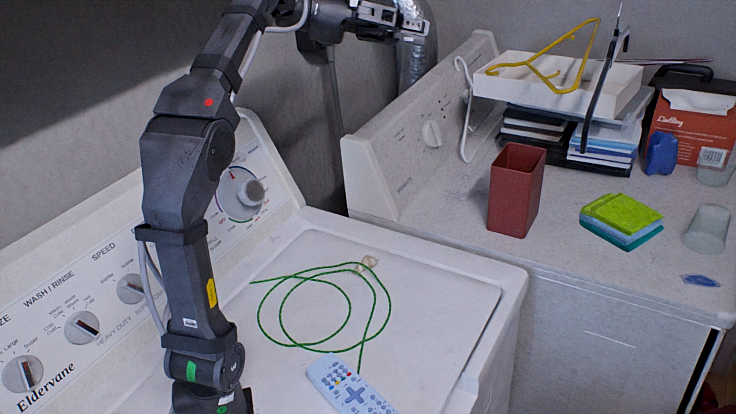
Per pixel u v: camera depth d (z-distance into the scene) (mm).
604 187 1181
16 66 802
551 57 1219
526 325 1091
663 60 1353
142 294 885
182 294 631
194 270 616
